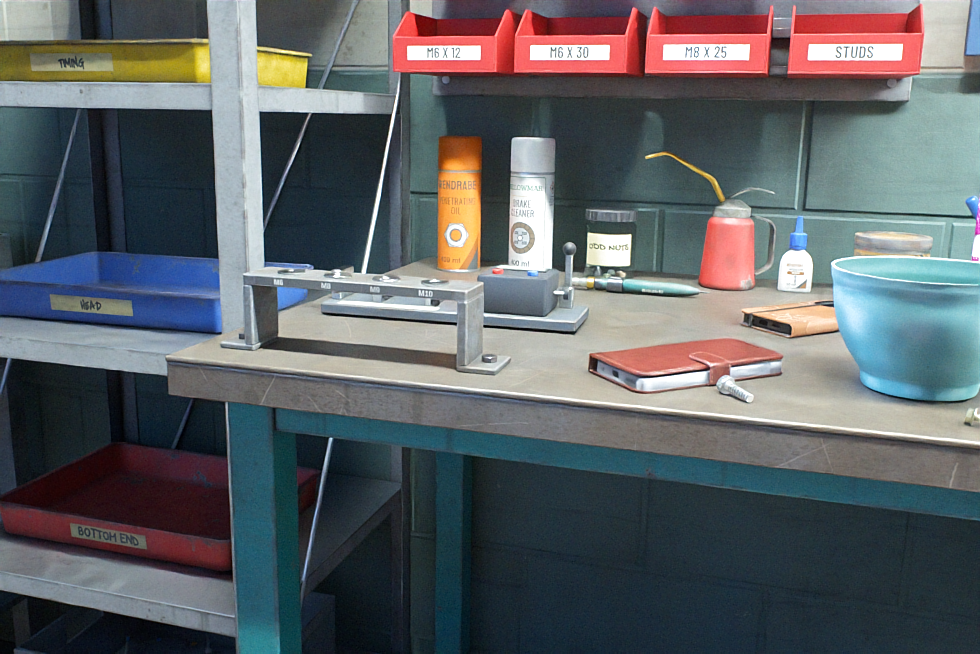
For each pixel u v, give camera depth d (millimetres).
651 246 1430
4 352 1211
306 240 1603
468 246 1387
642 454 813
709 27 1315
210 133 1617
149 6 1603
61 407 1837
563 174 1448
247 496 941
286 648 983
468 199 1372
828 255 1356
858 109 1306
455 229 1378
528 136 1452
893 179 1310
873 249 1216
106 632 1645
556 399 779
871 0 1263
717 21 1310
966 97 1263
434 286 851
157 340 1195
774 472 782
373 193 1552
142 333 1231
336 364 868
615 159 1419
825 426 719
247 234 1067
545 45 1223
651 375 790
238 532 953
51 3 1663
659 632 1554
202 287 1518
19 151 1744
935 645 1423
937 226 1305
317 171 1571
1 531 1411
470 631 1662
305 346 933
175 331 1245
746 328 1052
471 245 1389
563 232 1466
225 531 1420
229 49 1024
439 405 813
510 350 933
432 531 1644
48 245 1768
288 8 1528
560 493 1557
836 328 1035
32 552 1346
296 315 1076
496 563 1619
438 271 1399
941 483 702
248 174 1059
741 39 1151
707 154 1378
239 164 1048
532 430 792
